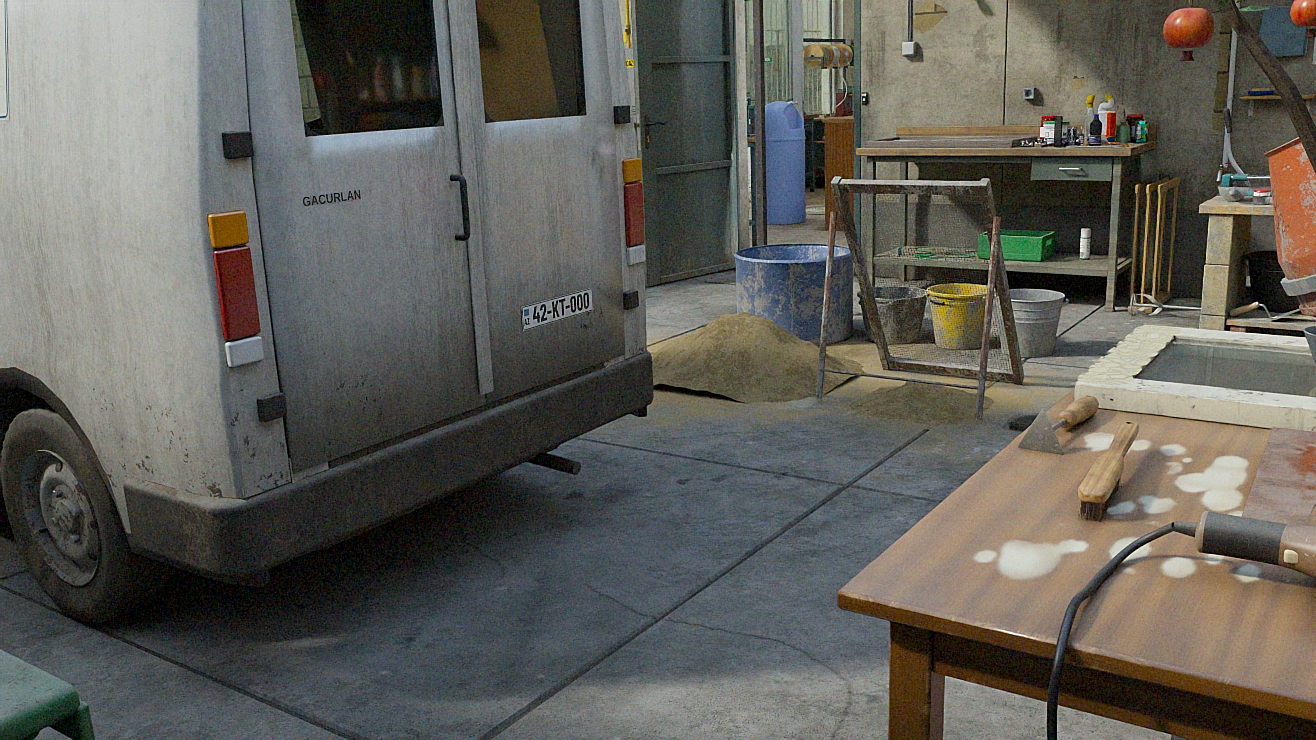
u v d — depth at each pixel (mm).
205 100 2145
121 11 2220
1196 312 5863
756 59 5801
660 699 2394
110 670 2612
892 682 1162
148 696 2490
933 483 3582
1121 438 1421
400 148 2542
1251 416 1566
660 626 2717
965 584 1127
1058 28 6328
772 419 4334
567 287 3082
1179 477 1391
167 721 2386
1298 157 2919
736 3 7631
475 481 2853
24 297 2587
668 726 2291
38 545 2898
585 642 2653
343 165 2416
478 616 2808
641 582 2961
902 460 3808
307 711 2402
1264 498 1259
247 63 2211
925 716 1149
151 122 2196
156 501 2405
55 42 2366
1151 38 6070
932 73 6792
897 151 6383
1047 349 5087
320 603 2916
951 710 2302
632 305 3324
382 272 2536
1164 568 1141
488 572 3063
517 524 3393
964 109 6732
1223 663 956
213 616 2866
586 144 3083
